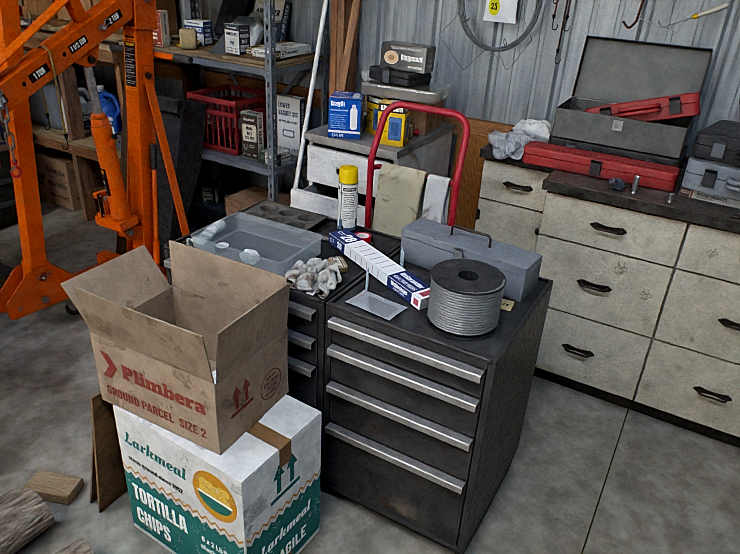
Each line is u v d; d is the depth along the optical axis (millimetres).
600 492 2154
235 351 1486
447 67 2992
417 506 1837
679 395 2347
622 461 2293
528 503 2093
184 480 1638
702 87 2494
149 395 1604
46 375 2556
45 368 2596
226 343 1437
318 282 1763
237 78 3609
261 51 2907
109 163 2508
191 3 3499
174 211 3229
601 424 2469
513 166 2573
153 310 1809
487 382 1538
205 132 3500
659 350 2320
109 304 1488
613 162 2271
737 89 2439
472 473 1679
